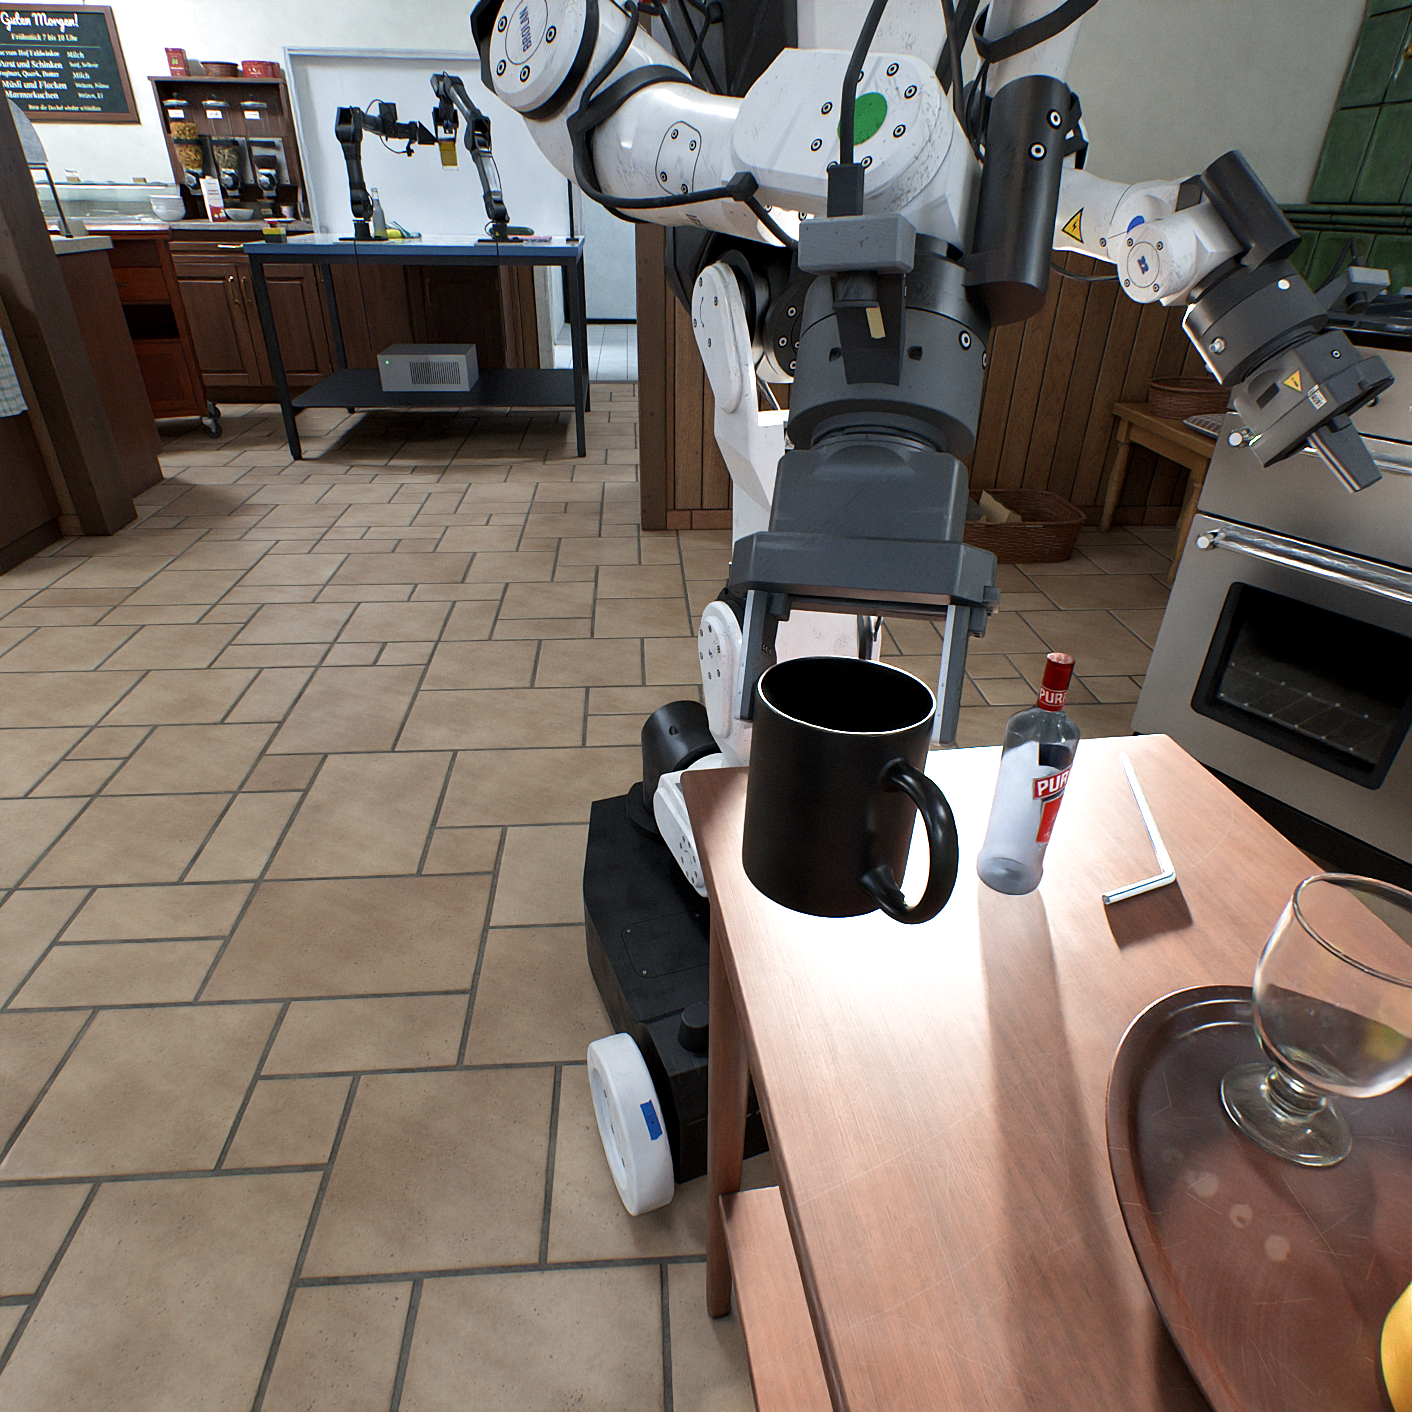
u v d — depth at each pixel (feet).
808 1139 1.341
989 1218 1.241
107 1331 3.173
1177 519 11.082
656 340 9.620
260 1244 3.440
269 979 4.586
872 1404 1.049
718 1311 3.209
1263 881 1.861
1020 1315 1.134
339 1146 3.801
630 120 1.645
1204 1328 1.112
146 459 11.847
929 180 1.268
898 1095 1.409
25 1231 3.471
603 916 4.223
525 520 10.994
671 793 4.185
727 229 1.631
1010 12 2.743
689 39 2.480
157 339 13.407
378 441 14.279
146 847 5.484
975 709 7.081
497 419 15.738
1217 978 1.628
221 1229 3.487
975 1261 1.191
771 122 1.358
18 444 9.419
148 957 4.707
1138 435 10.012
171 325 14.498
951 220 1.288
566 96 1.709
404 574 9.397
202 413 14.068
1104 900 1.801
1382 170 8.428
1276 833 2.002
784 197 1.370
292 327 15.893
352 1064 4.149
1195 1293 1.147
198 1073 4.098
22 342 9.225
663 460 10.276
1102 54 8.620
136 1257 3.392
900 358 1.215
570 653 7.847
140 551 9.890
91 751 6.403
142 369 13.493
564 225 14.924
